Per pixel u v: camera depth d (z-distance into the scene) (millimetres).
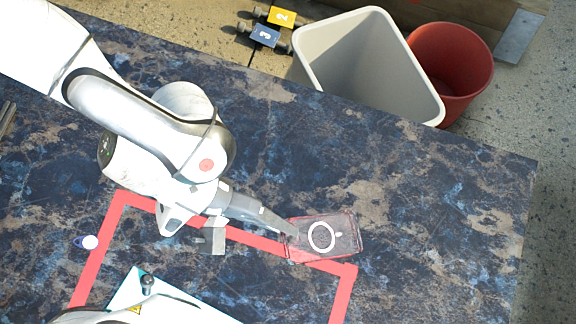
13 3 1267
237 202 1552
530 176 2107
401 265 1966
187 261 1904
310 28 2691
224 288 1889
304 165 2041
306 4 3362
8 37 1264
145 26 3224
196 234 1933
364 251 1968
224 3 3313
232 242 1936
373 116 2122
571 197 3151
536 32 3446
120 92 1310
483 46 3074
